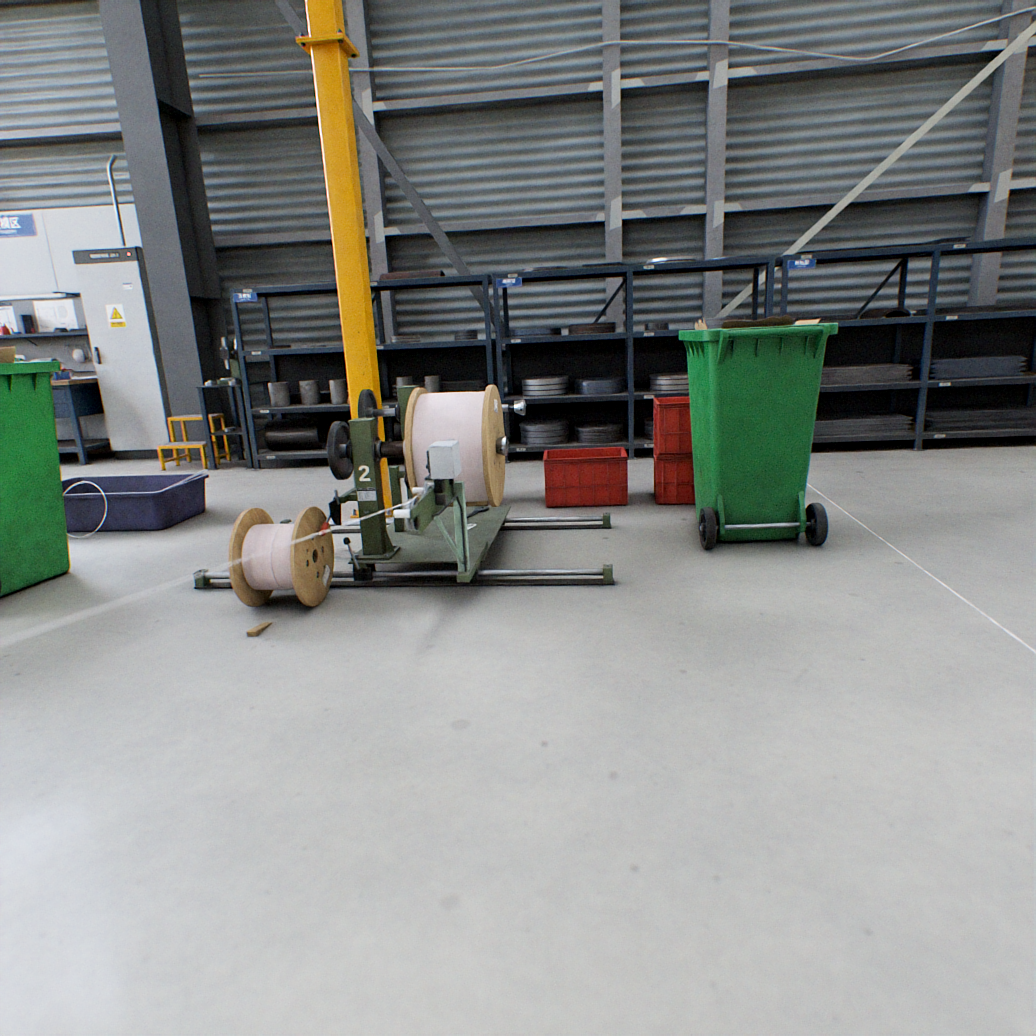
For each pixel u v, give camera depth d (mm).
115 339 6863
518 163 6686
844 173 6411
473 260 6937
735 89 6341
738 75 6162
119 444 7127
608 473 4247
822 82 6259
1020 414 5486
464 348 6339
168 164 6597
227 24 6691
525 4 6369
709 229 6477
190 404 6806
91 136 7072
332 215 3946
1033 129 6181
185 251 6822
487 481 2765
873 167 6380
